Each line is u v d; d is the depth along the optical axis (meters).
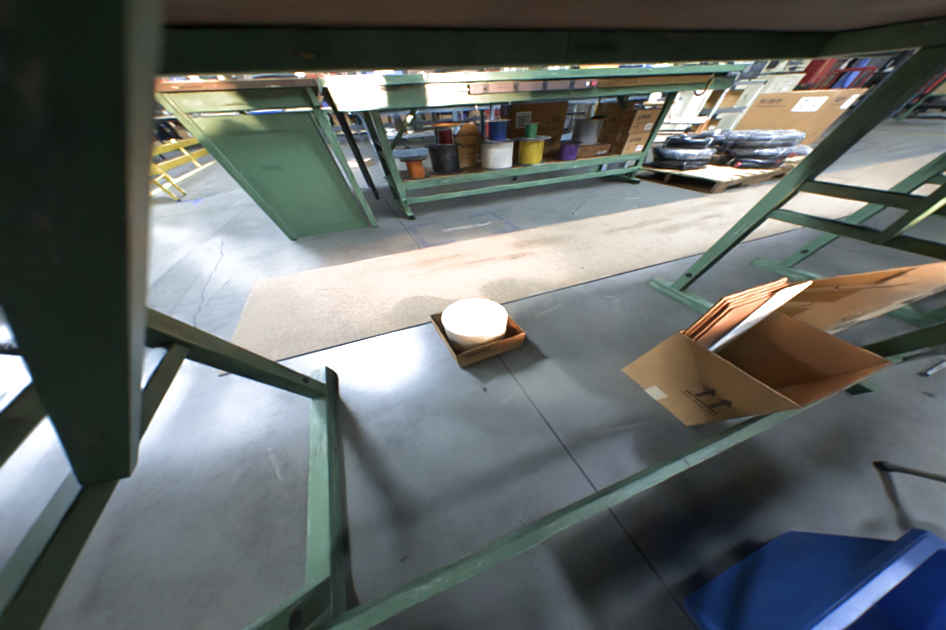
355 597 0.450
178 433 0.697
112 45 0.056
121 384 0.145
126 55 0.058
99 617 0.445
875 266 1.169
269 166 1.346
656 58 0.428
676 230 1.547
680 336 0.551
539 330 0.944
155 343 0.374
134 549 0.514
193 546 0.513
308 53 0.299
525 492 0.559
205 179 3.431
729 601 0.384
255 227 1.918
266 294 1.201
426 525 0.523
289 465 0.622
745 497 0.535
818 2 0.299
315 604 0.388
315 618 0.378
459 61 0.349
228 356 0.455
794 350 0.589
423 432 0.670
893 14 0.378
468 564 0.368
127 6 0.053
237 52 0.282
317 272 1.341
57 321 0.103
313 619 0.374
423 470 0.601
